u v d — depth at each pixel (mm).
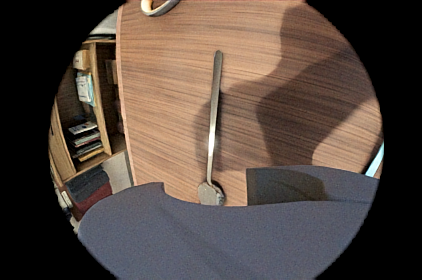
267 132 142
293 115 126
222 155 176
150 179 268
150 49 160
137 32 157
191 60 145
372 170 106
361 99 98
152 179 264
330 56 97
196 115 169
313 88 111
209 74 144
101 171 1250
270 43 111
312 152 131
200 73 147
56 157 695
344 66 95
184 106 171
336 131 116
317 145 127
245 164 168
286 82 118
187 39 138
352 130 109
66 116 896
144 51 164
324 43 95
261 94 131
